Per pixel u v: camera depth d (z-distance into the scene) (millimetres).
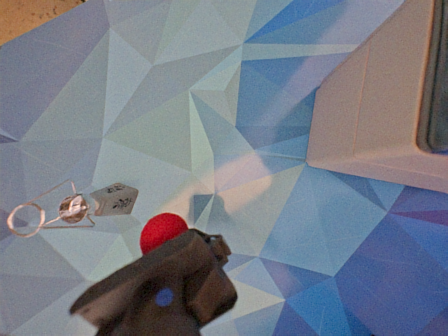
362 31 393
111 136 375
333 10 398
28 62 389
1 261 354
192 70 387
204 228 358
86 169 369
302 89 382
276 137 373
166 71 387
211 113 378
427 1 180
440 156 162
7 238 358
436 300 345
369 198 362
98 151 372
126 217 360
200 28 396
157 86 384
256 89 383
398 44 202
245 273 350
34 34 395
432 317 342
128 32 395
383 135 194
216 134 374
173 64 388
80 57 390
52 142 374
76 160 371
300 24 395
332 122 295
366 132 218
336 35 393
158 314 115
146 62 389
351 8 398
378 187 363
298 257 352
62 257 354
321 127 328
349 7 398
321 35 393
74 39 394
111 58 390
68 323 344
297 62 388
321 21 396
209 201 362
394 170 247
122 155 371
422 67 170
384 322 342
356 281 348
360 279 348
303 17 397
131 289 141
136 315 118
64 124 377
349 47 390
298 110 378
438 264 350
